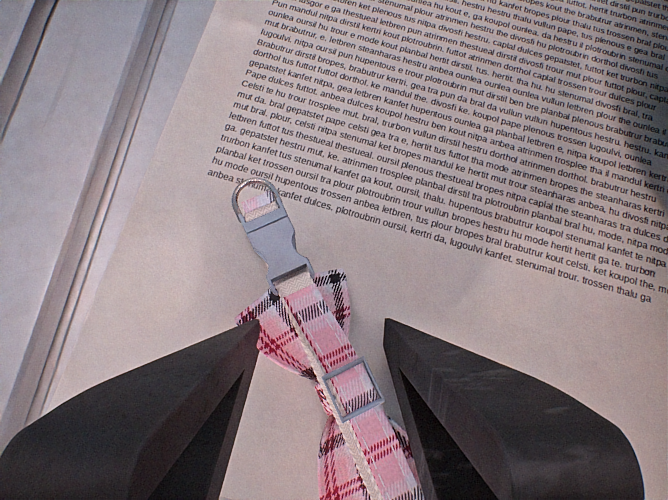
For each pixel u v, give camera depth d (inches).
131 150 6.36
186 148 6.38
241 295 5.95
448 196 6.36
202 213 6.18
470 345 5.92
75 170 6.26
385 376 5.79
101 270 5.97
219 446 4.26
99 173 6.46
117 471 2.58
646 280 6.19
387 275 6.08
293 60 6.75
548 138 6.62
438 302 6.03
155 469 2.86
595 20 7.10
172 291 5.93
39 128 6.38
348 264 6.10
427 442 4.32
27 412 5.92
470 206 6.34
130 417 2.97
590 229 6.33
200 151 6.38
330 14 6.95
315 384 5.74
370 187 6.35
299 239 6.15
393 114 6.61
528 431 2.80
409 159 6.46
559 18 7.08
